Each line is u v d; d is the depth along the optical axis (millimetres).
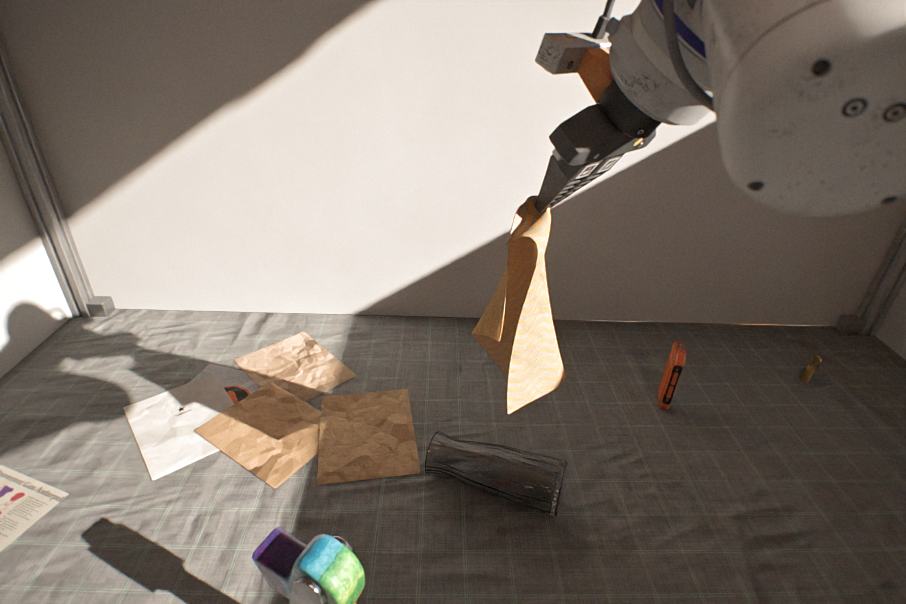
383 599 619
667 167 1013
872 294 1160
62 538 666
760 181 223
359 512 725
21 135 921
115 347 1035
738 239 1098
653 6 340
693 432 891
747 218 1073
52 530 675
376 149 985
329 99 936
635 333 1161
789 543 705
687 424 908
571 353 1083
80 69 899
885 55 171
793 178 218
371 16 867
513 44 894
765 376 1039
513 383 582
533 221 525
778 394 990
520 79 924
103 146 971
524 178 1021
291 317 1161
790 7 195
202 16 861
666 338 1148
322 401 921
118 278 1121
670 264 1128
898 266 1094
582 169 445
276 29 874
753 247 1109
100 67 898
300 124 958
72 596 602
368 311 1178
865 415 945
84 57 889
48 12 851
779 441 879
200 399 910
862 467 832
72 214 1041
